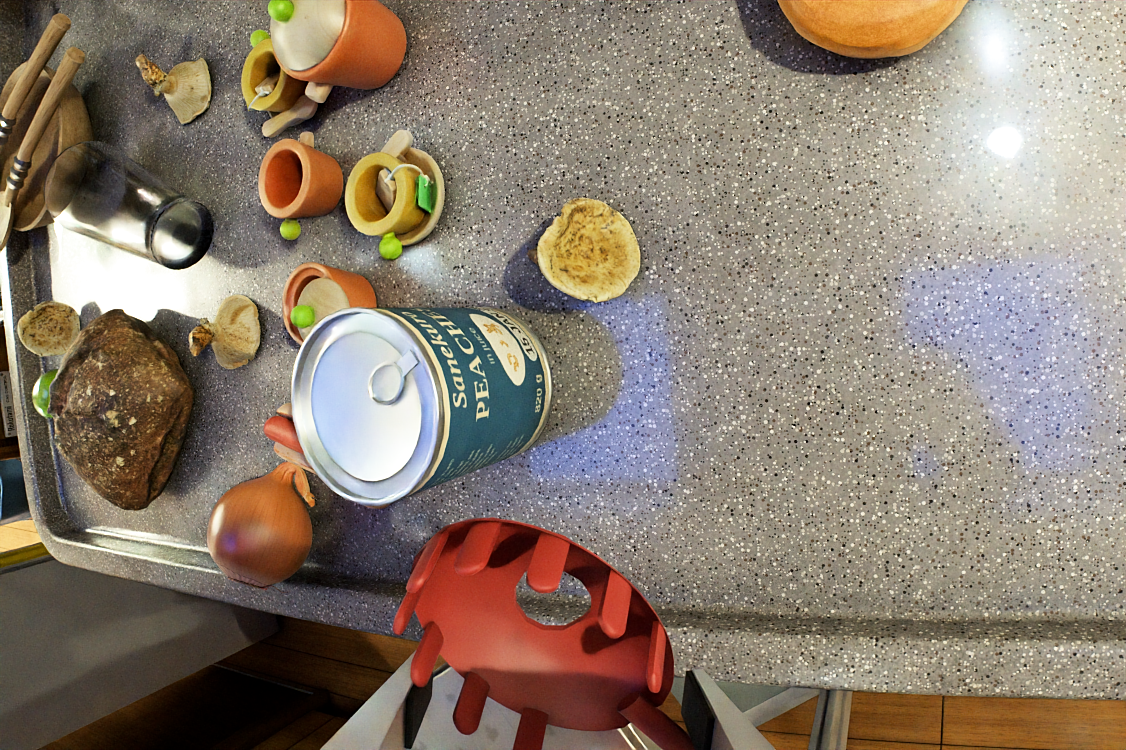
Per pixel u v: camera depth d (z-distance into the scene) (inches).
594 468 16.00
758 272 14.03
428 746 27.43
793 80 13.33
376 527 19.07
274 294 20.04
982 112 11.89
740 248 14.14
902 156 12.61
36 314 24.36
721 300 14.41
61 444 20.78
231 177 20.55
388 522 18.85
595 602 7.61
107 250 24.11
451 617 7.44
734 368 14.42
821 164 13.28
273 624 73.88
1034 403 11.97
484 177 16.56
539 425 16.11
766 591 14.52
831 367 13.57
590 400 15.89
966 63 11.90
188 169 21.51
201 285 21.59
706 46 14.00
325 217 18.89
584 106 15.30
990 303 12.18
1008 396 12.17
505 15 15.94
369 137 17.99
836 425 13.62
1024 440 12.10
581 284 14.09
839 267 13.33
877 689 12.53
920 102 12.35
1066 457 11.78
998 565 12.45
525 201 16.15
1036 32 11.30
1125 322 11.15
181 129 21.56
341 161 18.48
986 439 12.40
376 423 12.86
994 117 11.80
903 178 12.64
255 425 20.94
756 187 13.87
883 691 12.52
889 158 12.71
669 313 14.91
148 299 23.05
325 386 13.36
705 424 14.79
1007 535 12.34
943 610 12.94
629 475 15.64
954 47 11.96
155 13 21.93
